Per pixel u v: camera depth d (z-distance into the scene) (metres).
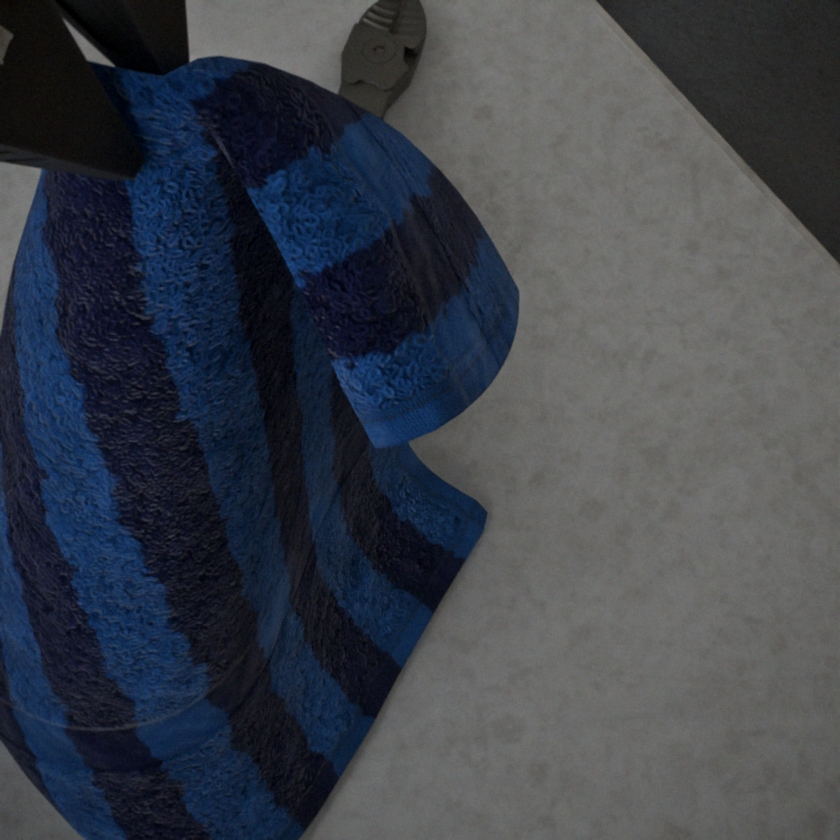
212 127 0.251
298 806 0.418
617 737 0.435
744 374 0.476
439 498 0.456
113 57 0.255
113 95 0.249
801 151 1.559
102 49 0.255
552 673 0.442
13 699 0.378
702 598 0.450
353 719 0.430
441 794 0.429
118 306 0.278
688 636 0.446
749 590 0.451
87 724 0.367
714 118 1.574
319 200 0.259
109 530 0.319
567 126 0.509
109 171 0.248
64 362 0.290
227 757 0.389
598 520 0.459
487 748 0.434
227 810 0.399
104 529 0.319
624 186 0.501
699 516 0.459
